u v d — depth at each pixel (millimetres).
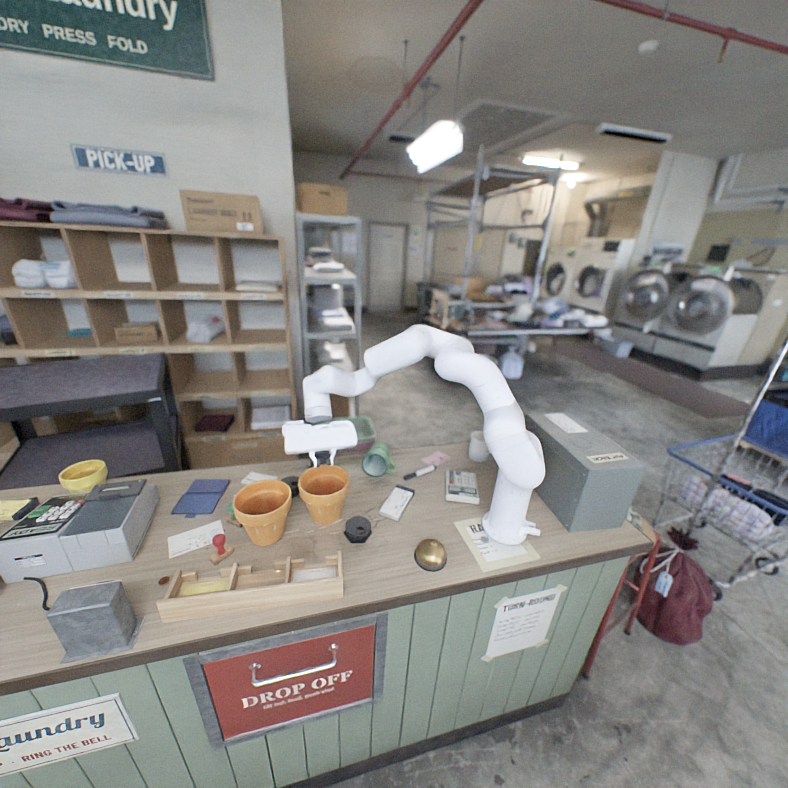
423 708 1085
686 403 4271
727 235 6050
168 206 2101
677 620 1531
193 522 965
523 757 1228
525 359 5674
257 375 2493
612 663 1525
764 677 1504
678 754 1257
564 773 1196
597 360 5793
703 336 4922
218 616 732
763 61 3014
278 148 2124
